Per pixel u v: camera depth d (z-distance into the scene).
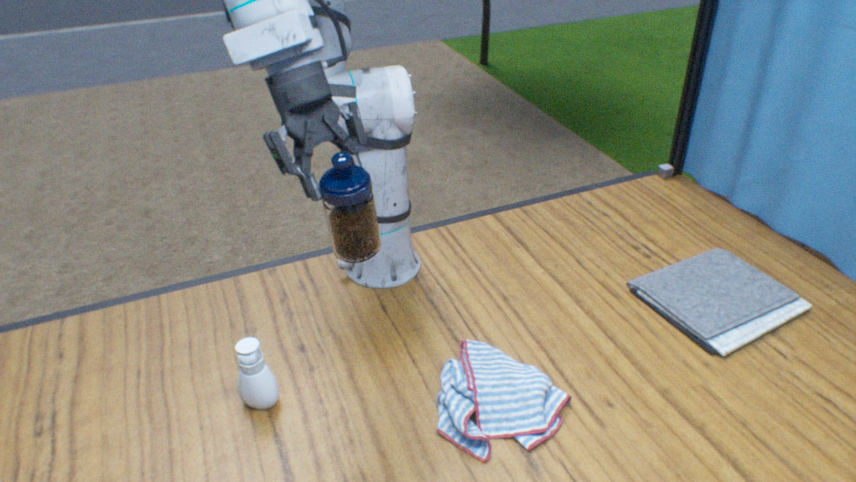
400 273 1.298
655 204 1.550
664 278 1.263
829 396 1.032
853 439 0.961
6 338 1.187
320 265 1.363
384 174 1.173
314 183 0.832
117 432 0.998
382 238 1.247
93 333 1.194
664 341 1.147
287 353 1.139
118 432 0.998
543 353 1.127
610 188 1.621
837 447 0.949
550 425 0.975
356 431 0.991
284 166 0.823
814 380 1.062
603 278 1.307
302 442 0.975
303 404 1.039
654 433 0.977
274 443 0.975
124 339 1.178
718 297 1.211
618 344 1.143
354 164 0.869
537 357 1.119
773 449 0.948
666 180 1.651
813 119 1.292
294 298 1.271
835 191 1.302
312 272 1.343
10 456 0.963
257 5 0.748
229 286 1.307
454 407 0.974
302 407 1.034
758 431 0.977
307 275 1.334
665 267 1.310
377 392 1.058
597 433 0.979
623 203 1.557
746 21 1.386
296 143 0.838
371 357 1.127
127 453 0.964
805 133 1.316
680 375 1.077
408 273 1.310
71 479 0.928
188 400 1.051
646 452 0.948
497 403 0.988
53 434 0.997
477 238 1.440
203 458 0.954
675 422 0.994
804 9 1.264
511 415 0.982
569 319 1.202
